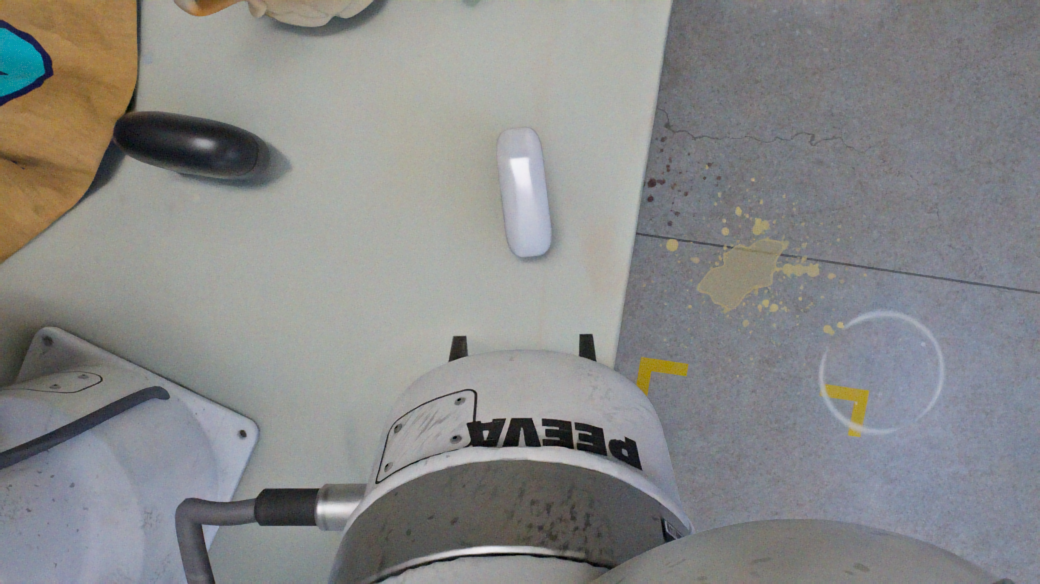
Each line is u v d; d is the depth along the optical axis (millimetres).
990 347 1238
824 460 1265
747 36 1203
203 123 303
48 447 259
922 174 1215
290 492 161
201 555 160
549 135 344
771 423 1262
